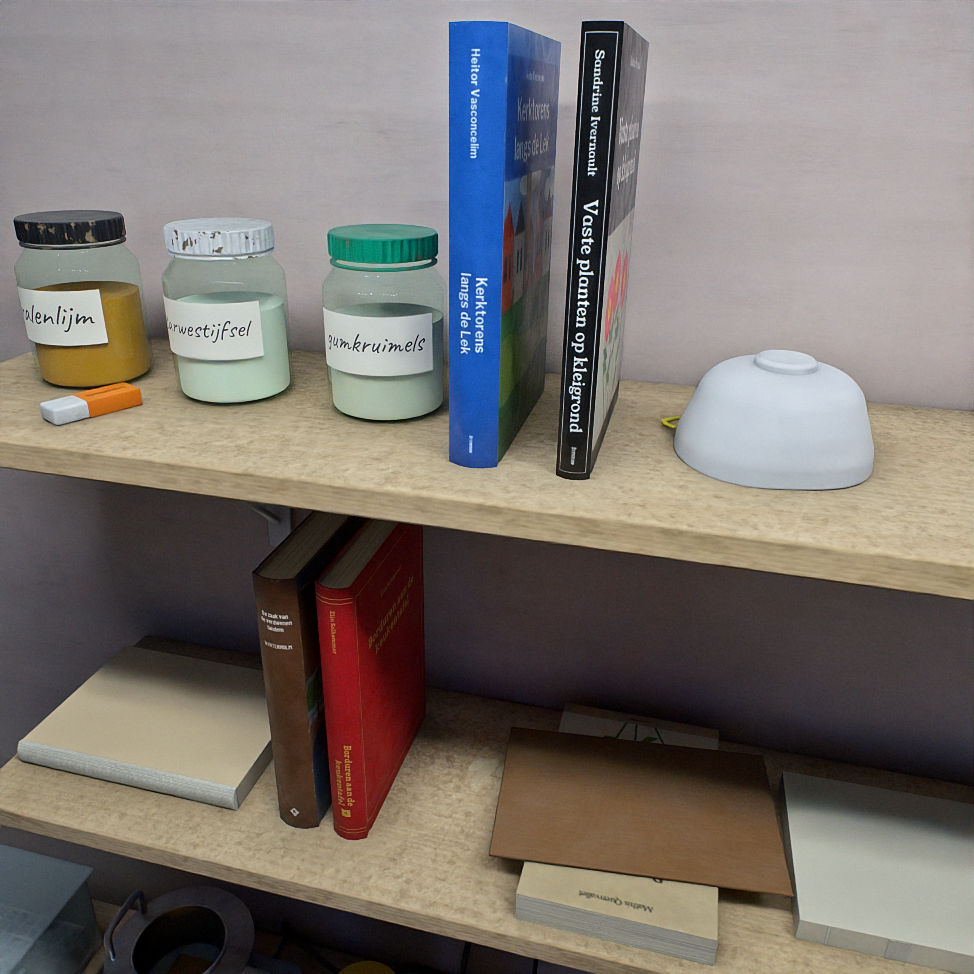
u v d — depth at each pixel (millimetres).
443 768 739
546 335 615
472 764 743
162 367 672
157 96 671
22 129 712
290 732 635
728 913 611
